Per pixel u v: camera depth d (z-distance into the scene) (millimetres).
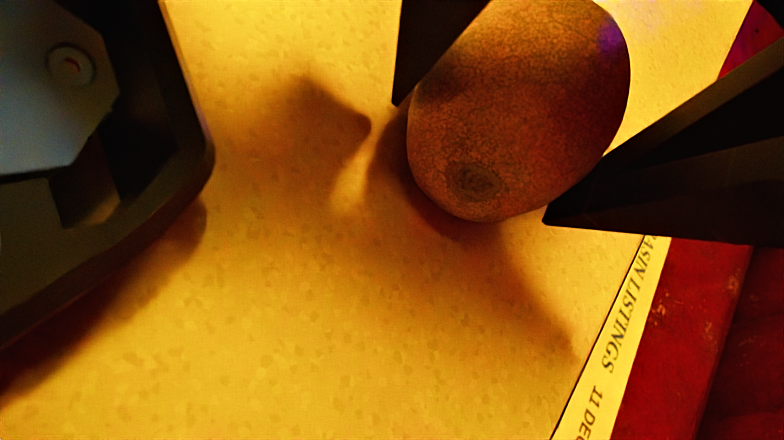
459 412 162
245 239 143
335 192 160
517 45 146
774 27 1178
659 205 143
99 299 124
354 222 161
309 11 171
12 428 110
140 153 122
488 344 174
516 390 175
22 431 111
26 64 103
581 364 192
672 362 744
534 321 185
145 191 108
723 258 866
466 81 147
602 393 647
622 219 153
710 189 132
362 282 157
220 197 143
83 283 101
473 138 147
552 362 185
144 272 130
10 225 97
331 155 162
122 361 123
